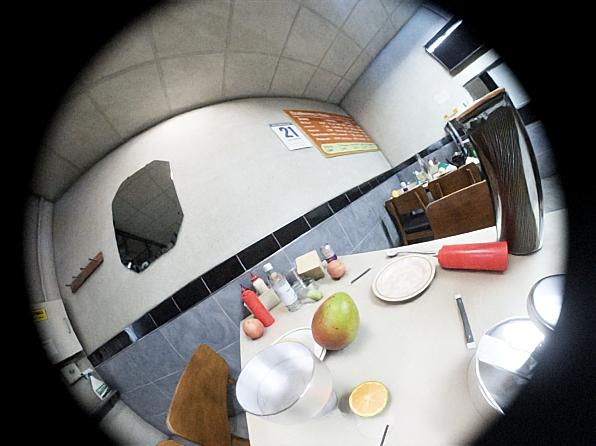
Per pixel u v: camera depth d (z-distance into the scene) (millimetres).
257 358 148
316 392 73
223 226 733
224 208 752
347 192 1137
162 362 358
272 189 888
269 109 1063
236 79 682
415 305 189
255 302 472
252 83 823
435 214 380
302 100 1343
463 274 131
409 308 195
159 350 382
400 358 117
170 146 637
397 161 1646
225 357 556
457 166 495
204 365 313
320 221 965
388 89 908
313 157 1091
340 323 189
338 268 520
